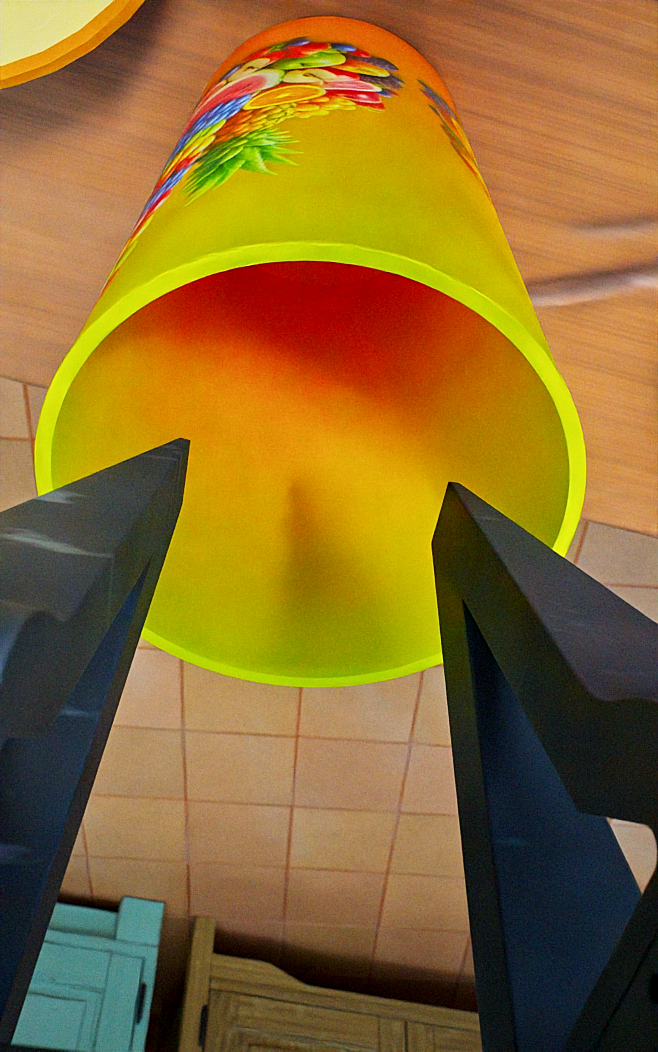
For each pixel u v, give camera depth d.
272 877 2.204
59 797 0.114
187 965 2.245
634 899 0.118
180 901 2.268
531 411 0.182
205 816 2.077
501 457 0.194
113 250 0.273
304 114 0.180
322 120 0.177
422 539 0.201
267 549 0.206
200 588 0.193
